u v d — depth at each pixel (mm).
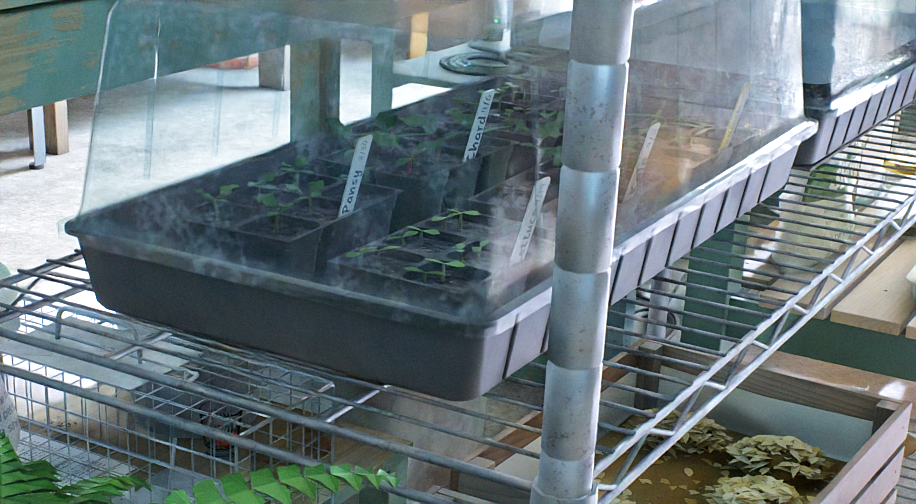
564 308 659
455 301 801
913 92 1480
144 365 1470
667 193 1070
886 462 1512
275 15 1218
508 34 2400
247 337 843
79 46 1035
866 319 1968
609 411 1623
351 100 4019
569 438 681
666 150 1100
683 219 988
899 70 1372
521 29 2285
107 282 883
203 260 827
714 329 2087
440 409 1881
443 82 2059
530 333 820
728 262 2044
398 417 774
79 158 3392
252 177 1024
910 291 2064
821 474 1513
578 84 622
